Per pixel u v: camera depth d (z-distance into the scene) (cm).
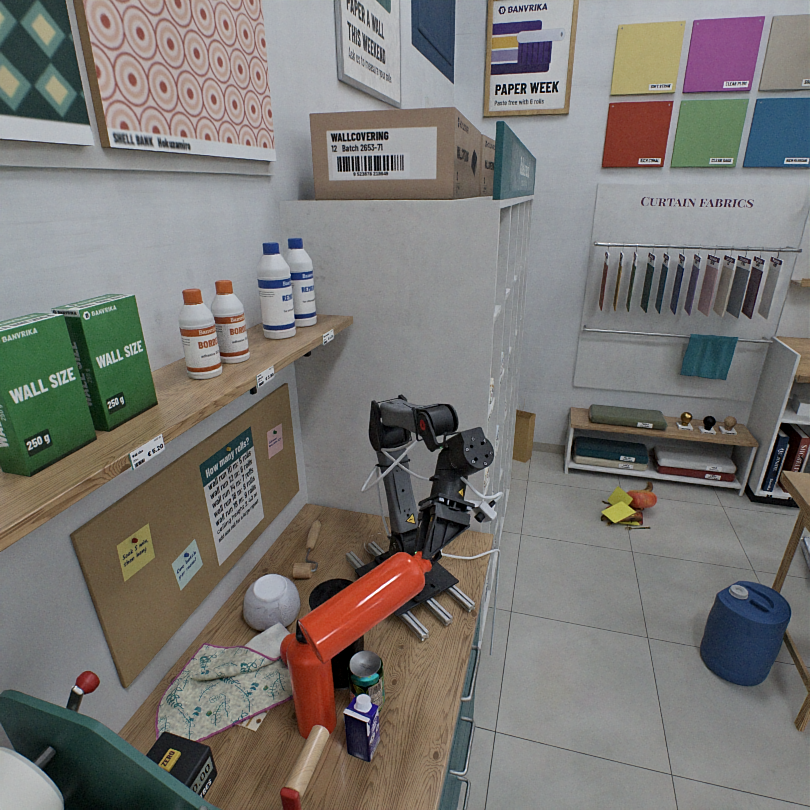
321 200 128.9
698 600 239.3
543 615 232.5
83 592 81.8
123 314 69.0
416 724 93.5
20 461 57.0
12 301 66.2
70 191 72.5
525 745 177.1
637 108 280.4
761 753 172.2
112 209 79.9
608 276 318.7
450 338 128.7
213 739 90.8
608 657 210.7
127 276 84.3
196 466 105.1
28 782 55.7
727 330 311.4
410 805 80.7
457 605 120.8
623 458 336.2
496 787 164.3
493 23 284.0
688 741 177.0
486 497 91.2
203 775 67.0
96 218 77.3
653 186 293.2
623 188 297.9
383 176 122.9
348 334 136.1
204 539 110.1
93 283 78.0
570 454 360.3
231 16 97.6
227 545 118.8
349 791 82.7
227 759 87.5
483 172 176.5
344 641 75.0
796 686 195.8
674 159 284.7
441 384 134.2
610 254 313.6
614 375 341.2
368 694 91.4
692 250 300.2
